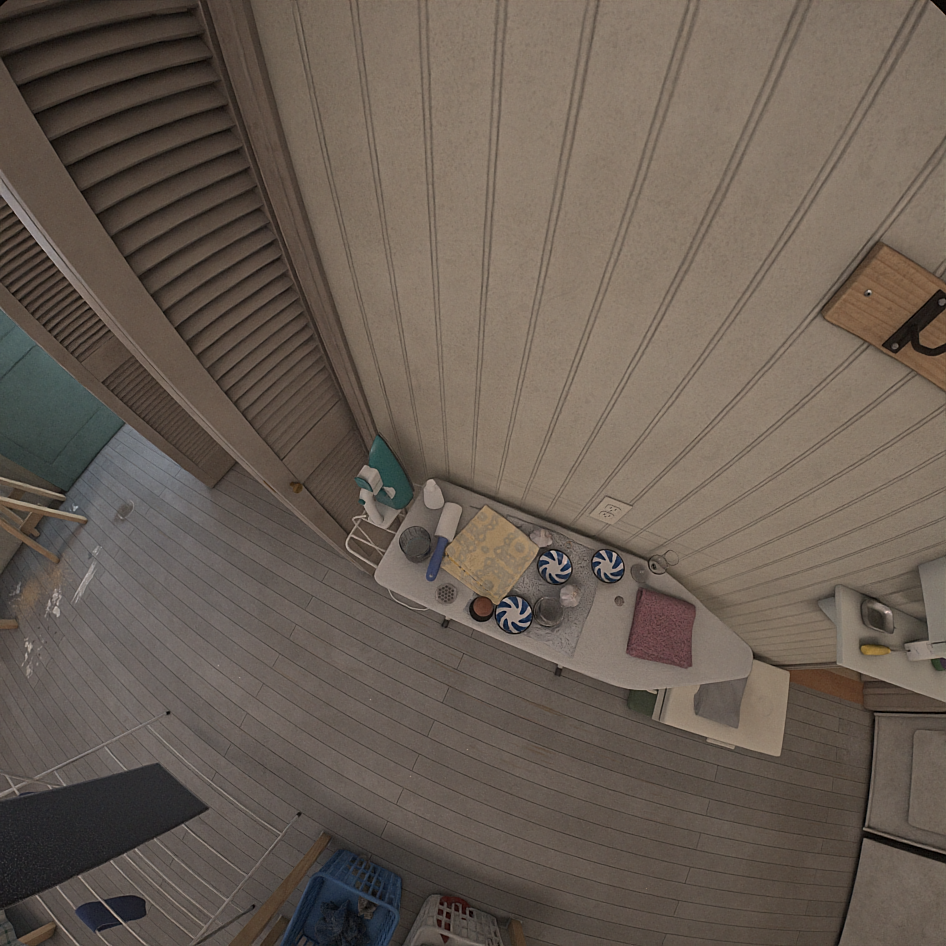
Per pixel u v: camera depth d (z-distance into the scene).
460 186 0.327
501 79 0.221
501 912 0.955
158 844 0.965
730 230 0.253
